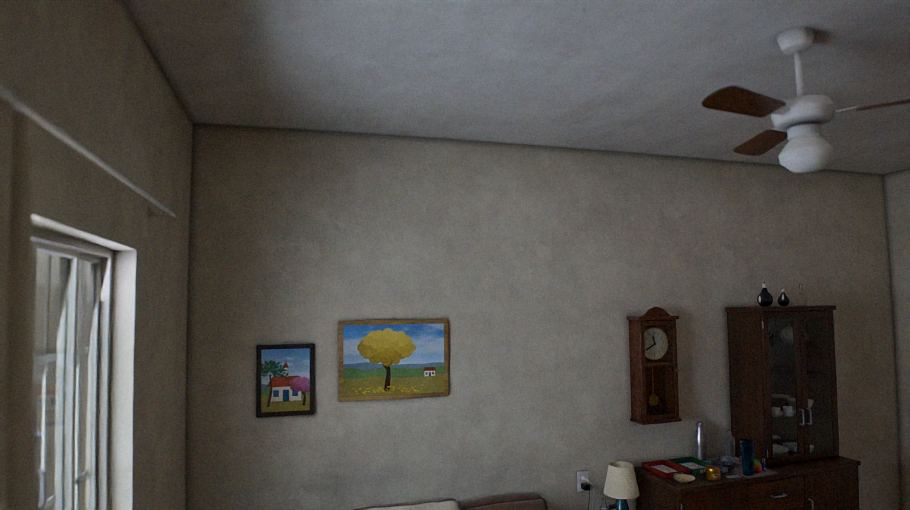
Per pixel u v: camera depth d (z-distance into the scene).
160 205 1.899
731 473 3.229
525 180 3.387
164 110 2.284
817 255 3.973
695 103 2.696
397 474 3.039
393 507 2.718
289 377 2.911
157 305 2.222
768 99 1.796
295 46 2.058
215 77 2.321
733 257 3.762
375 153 3.151
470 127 3.057
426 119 2.915
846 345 3.984
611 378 3.437
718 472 3.106
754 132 3.162
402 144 3.197
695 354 3.617
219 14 1.811
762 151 2.362
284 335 2.940
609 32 1.977
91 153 1.251
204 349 2.828
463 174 3.282
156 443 2.195
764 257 3.836
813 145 1.862
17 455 0.866
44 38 1.187
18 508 0.859
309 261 3.006
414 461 3.070
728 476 3.171
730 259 3.754
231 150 2.942
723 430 3.631
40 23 1.164
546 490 3.264
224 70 2.253
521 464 3.235
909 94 2.536
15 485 0.858
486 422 3.199
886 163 3.870
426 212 3.203
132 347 1.897
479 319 3.237
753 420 3.444
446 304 3.192
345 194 3.087
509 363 3.265
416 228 3.180
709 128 3.091
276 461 2.877
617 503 3.203
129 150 1.829
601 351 3.433
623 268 3.521
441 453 3.114
